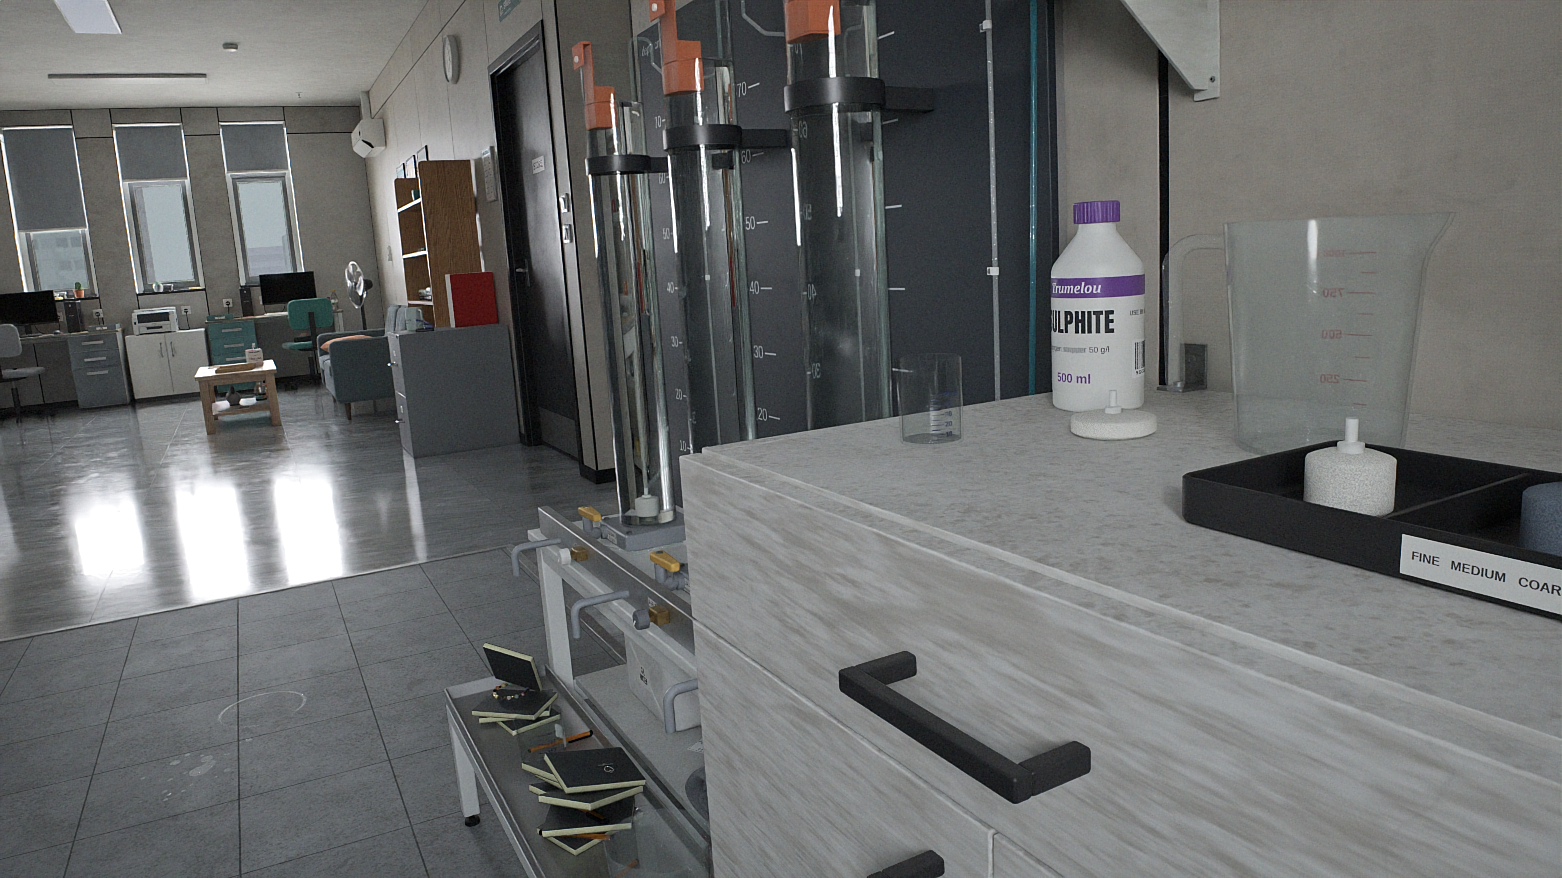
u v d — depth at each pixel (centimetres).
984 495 55.6
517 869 168.5
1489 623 33.5
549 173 492.4
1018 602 42.0
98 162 935.2
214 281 1000.0
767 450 72.2
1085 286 77.2
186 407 879.8
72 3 579.8
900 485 59.2
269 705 239.9
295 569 354.9
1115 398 69.6
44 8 593.7
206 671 263.2
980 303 107.7
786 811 65.8
